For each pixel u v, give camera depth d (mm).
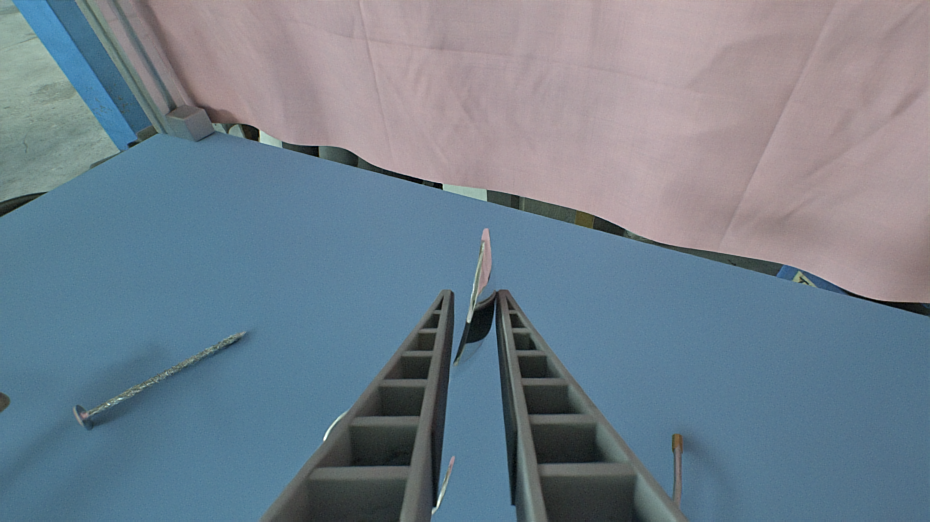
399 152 545
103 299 429
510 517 288
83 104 2613
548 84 422
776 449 314
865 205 369
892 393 342
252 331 398
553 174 489
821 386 348
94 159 2176
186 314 413
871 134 337
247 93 607
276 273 448
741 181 395
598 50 381
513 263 450
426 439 87
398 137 529
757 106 348
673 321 395
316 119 593
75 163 2154
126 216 519
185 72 622
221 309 416
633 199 454
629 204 461
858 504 288
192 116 621
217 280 443
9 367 377
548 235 479
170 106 637
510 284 430
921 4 279
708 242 450
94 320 411
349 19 448
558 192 503
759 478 301
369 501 79
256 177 570
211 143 634
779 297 411
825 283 745
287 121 601
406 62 455
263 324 403
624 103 399
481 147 500
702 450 315
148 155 615
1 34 3548
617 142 428
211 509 295
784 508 288
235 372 368
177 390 358
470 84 451
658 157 409
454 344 383
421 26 423
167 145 633
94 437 332
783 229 416
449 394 350
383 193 540
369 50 463
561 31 384
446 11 407
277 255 467
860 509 286
